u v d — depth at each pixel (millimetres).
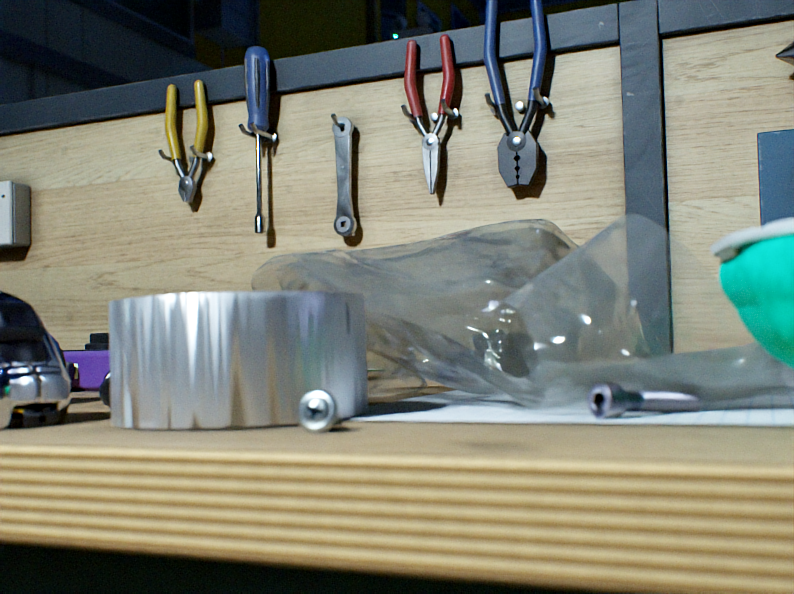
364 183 1066
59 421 367
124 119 1206
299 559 248
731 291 299
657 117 927
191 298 323
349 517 242
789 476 202
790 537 201
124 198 1202
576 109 971
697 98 923
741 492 205
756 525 203
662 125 929
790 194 753
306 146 1097
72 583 322
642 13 936
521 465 226
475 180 1013
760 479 203
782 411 332
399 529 237
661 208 923
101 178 1218
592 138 963
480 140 1012
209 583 300
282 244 1107
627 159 938
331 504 245
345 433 299
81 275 1227
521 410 368
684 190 925
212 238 1146
